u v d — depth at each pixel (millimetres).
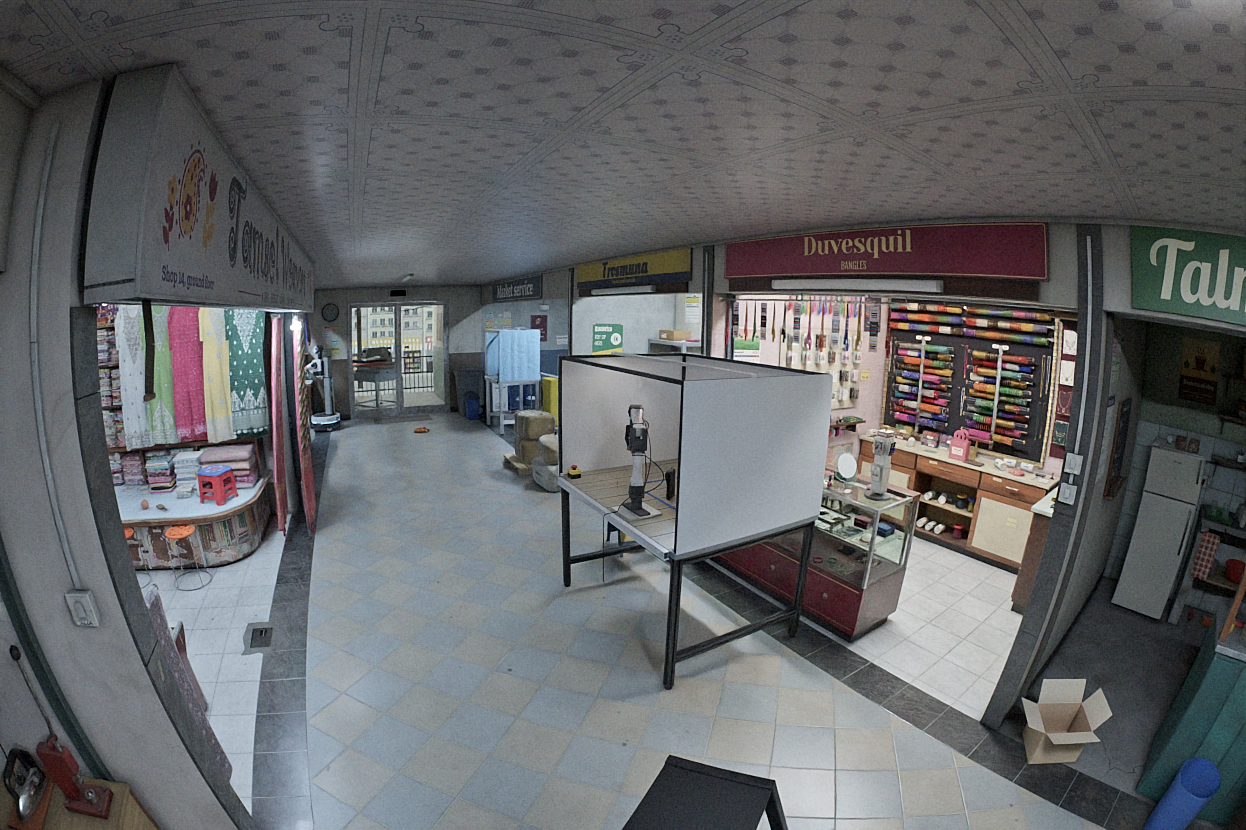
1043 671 2190
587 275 5656
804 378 2614
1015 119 891
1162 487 2290
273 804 1382
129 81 524
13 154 367
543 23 784
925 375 4476
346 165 1562
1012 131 965
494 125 1348
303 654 2501
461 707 2316
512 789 1804
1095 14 383
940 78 818
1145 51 386
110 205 578
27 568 524
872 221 2474
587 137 1494
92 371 667
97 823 422
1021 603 2861
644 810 699
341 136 1266
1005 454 3837
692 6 719
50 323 541
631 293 4851
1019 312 3552
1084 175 1066
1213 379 2124
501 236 3620
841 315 4563
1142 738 1310
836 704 2333
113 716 639
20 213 439
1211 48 243
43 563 555
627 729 2245
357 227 2818
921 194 1785
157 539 2933
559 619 3249
